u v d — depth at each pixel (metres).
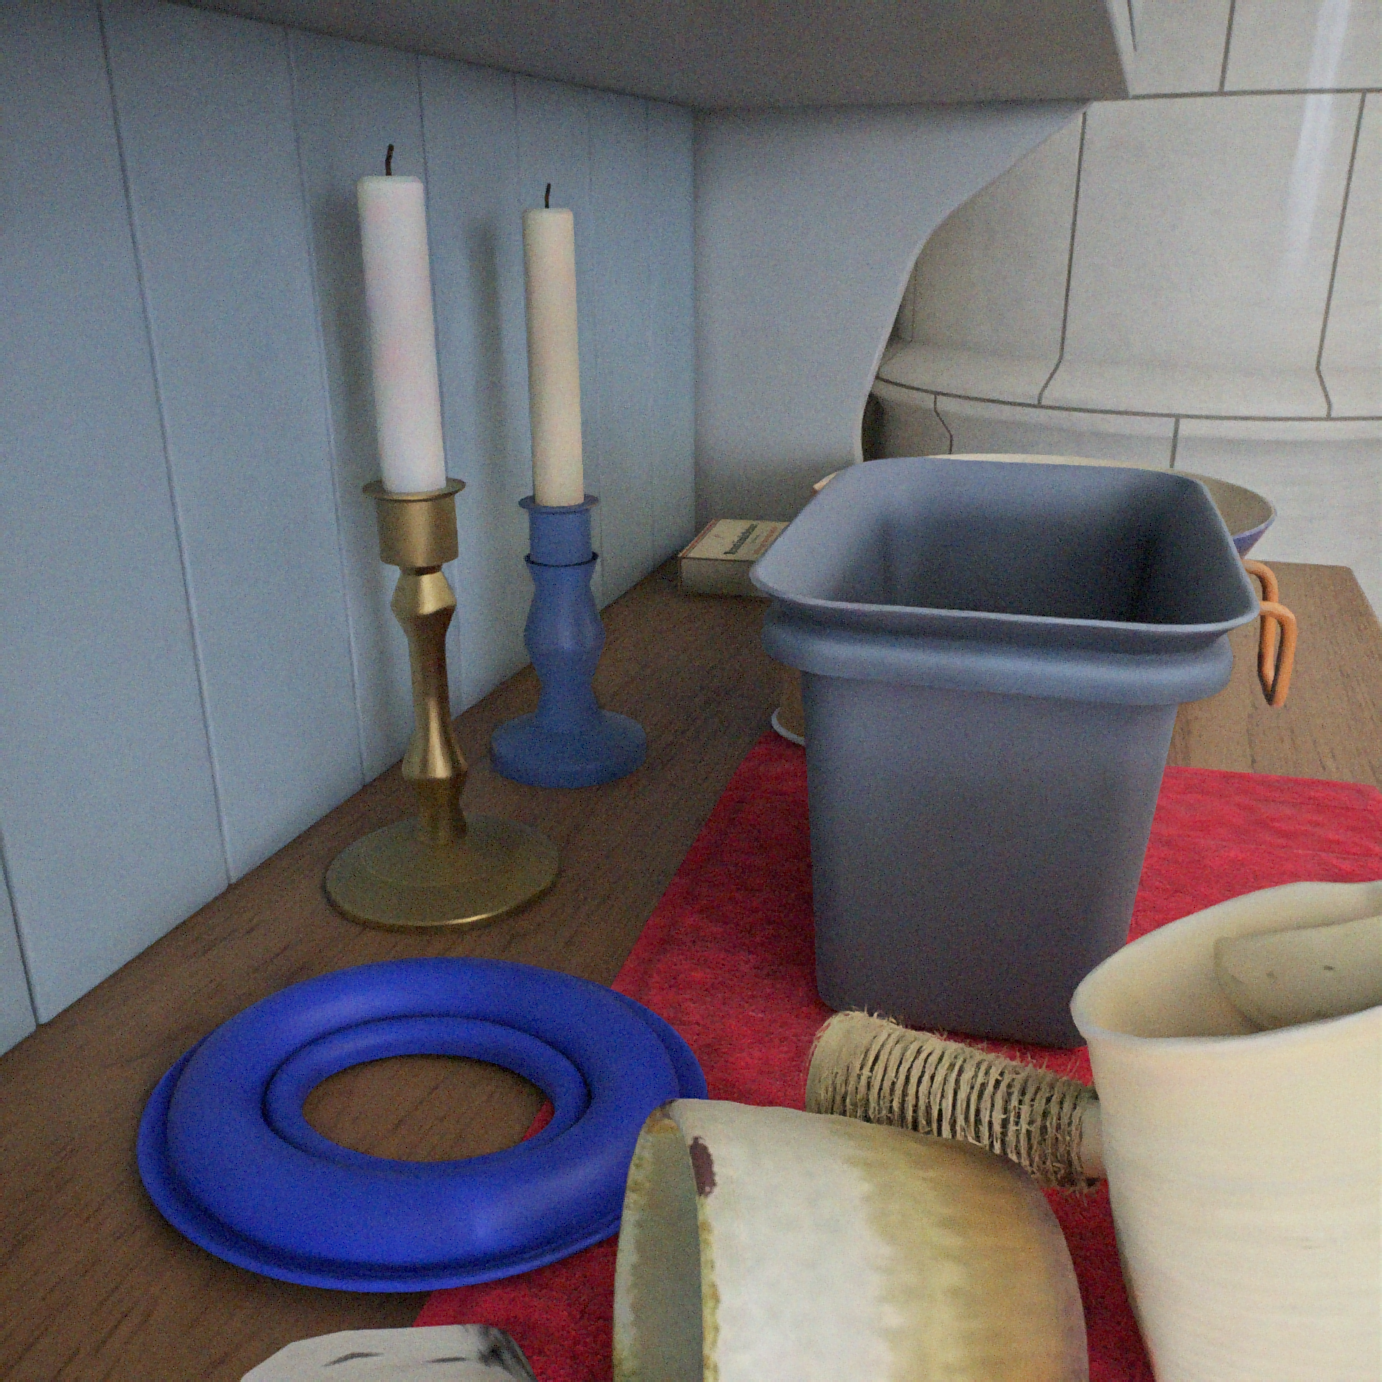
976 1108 0.287
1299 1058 0.216
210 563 0.460
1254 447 1.048
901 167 0.857
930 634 0.334
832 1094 0.298
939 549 0.517
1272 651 0.424
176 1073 0.378
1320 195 1.002
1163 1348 0.245
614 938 0.457
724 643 0.761
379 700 0.577
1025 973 0.376
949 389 1.164
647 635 0.775
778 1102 0.367
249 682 0.488
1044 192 1.082
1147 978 0.288
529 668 0.721
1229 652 0.335
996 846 0.362
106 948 0.431
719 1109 0.242
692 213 0.903
